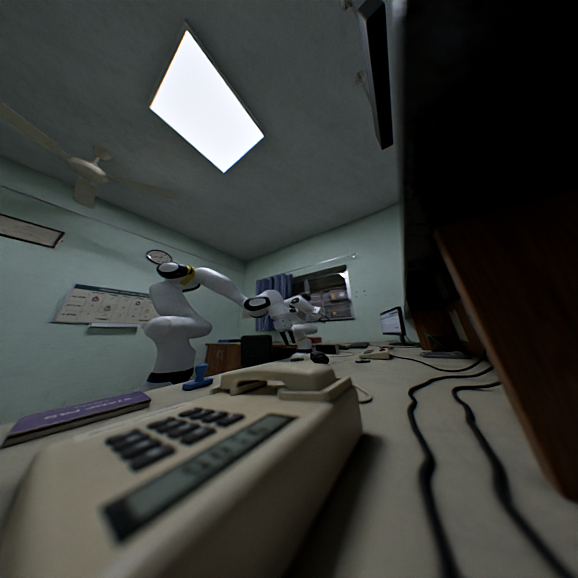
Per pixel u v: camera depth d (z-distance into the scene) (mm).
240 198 1898
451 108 83
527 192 136
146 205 1962
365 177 1681
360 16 513
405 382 324
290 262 2767
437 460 128
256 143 1331
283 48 909
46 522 58
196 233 2520
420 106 82
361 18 507
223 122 1195
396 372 404
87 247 1675
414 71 71
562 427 103
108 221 1855
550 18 60
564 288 120
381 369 441
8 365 1210
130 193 1794
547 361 114
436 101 80
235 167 1546
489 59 68
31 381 1267
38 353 1318
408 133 94
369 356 610
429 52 66
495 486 101
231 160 1456
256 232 2535
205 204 1971
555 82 75
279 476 75
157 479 70
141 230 2096
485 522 86
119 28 838
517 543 77
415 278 351
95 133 1263
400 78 76
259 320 2471
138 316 1865
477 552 75
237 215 2165
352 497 101
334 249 2351
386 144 789
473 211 156
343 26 849
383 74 574
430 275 335
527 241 137
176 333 524
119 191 1766
